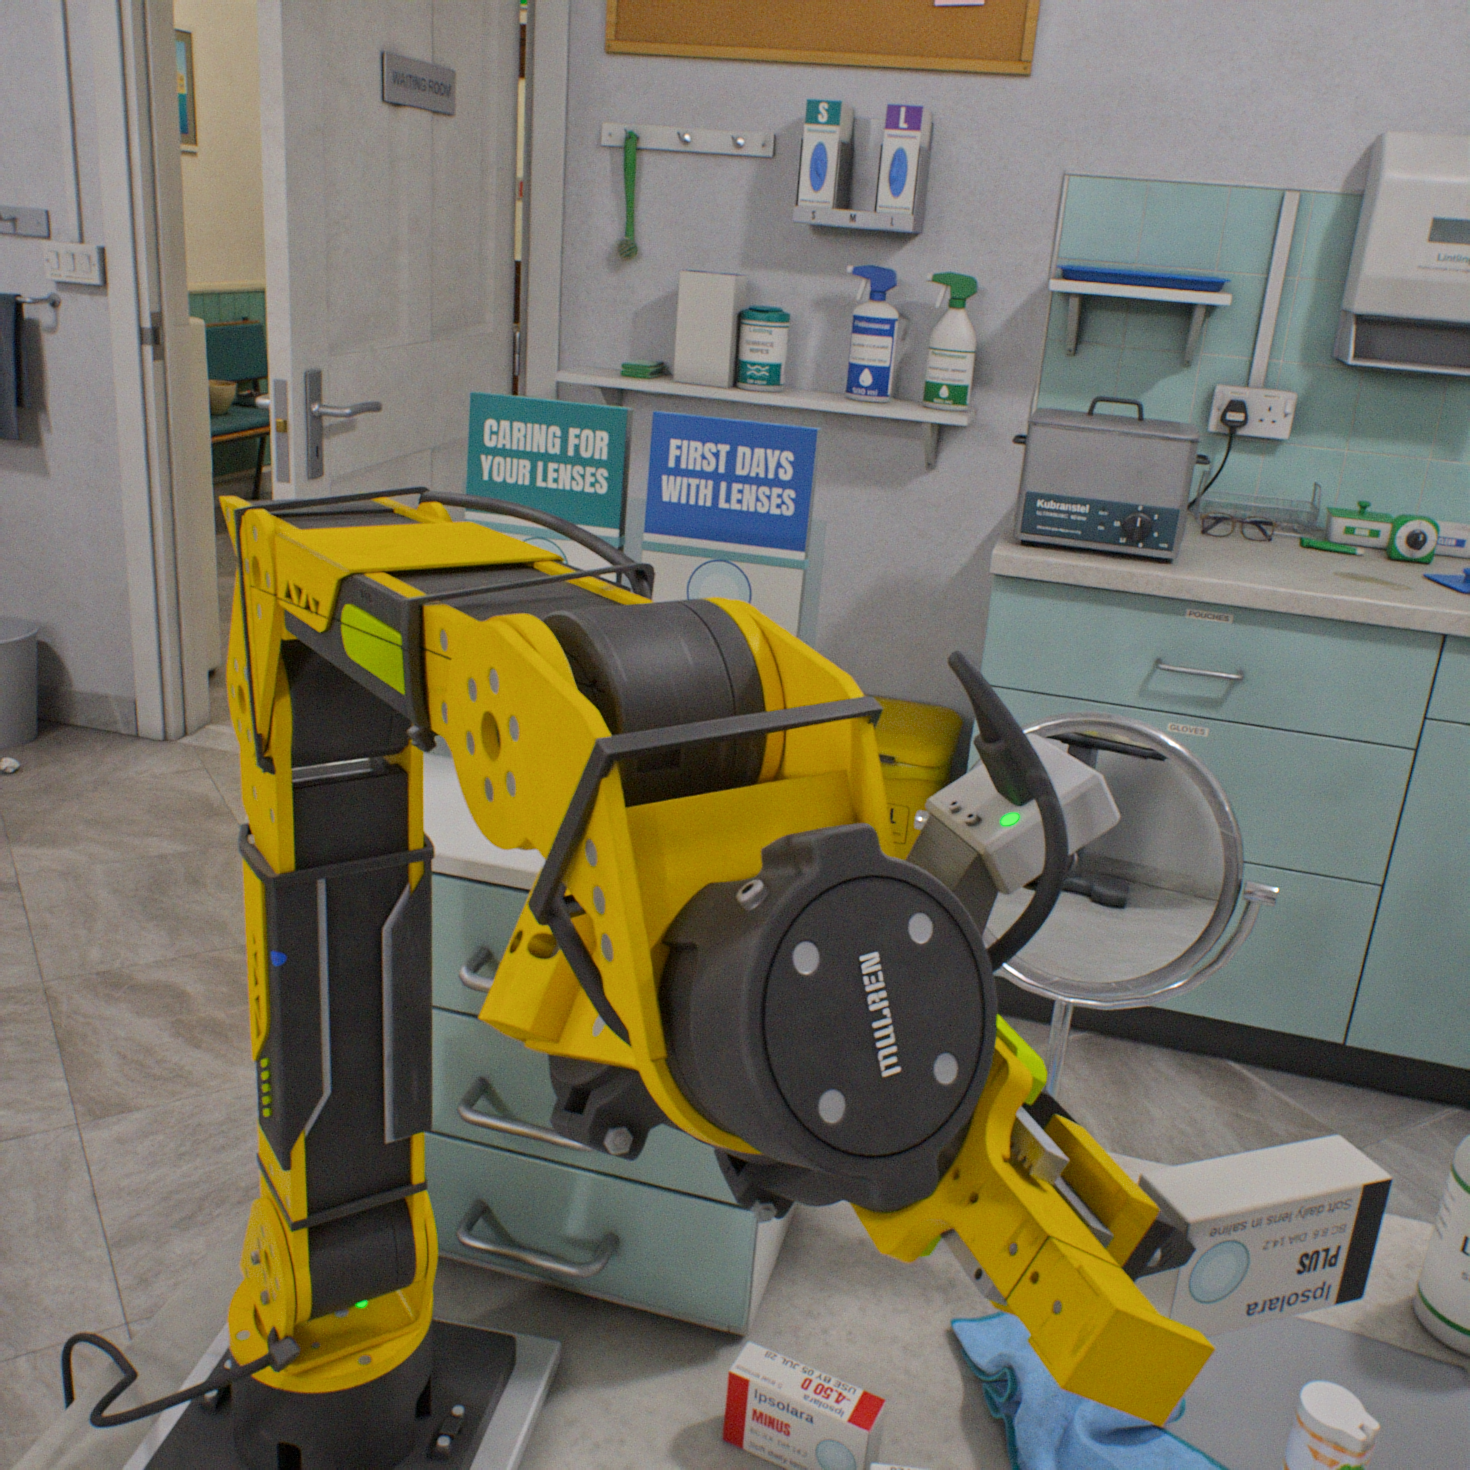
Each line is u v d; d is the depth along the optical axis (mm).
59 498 3482
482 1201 806
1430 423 2625
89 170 3197
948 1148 354
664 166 2860
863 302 2837
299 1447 645
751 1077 260
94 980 2519
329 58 2195
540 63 2848
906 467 2913
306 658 530
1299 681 2272
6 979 2501
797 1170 345
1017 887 350
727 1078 267
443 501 534
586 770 289
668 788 334
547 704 305
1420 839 2296
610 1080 324
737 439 825
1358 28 2477
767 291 2881
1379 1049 2419
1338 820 2321
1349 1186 432
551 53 2837
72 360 3356
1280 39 2513
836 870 275
